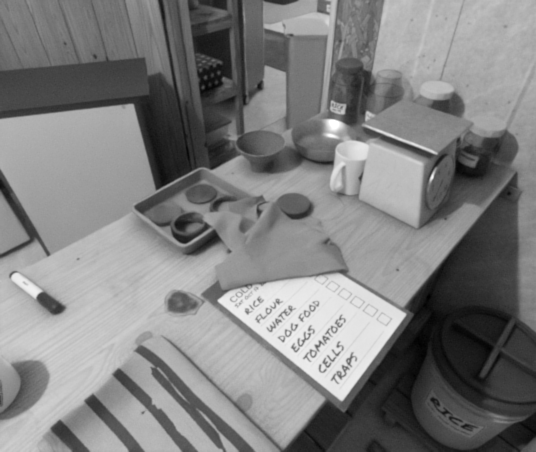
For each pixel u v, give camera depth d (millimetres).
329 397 524
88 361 569
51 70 1502
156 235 773
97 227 1632
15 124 1271
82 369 560
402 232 775
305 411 513
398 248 741
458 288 1253
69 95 1323
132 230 785
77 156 1401
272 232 745
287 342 586
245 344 589
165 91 1827
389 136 710
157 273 697
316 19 2584
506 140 925
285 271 675
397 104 804
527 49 807
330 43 1131
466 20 860
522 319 1140
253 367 560
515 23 800
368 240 759
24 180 1407
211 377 550
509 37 819
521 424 1230
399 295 657
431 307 1383
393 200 785
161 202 841
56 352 581
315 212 824
